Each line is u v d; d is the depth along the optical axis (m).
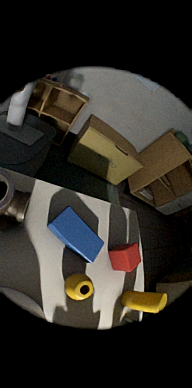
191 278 0.664
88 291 0.105
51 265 0.124
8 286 0.073
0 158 0.299
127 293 0.156
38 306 0.074
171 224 2.175
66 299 0.107
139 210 1.353
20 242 0.113
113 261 0.176
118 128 0.976
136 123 0.894
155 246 1.265
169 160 0.833
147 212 1.491
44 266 0.118
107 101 0.721
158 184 1.562
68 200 0.190
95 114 0.851
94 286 0.142
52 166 0.809
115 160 0.881
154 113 0.747
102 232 0.204
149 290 0.839
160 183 1.532
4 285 0.070
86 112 0.832
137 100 0.667
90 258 0.142
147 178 1.030
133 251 0.169
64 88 0.470
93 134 0.674
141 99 0.648
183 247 2.451
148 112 0.755
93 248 0.152
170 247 1.638
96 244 0.159
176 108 0.606
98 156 0.852
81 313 0.102
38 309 0.065
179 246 2.127
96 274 0.155
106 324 0.103
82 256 0.139
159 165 0.930
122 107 0.761
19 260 0.102
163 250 1.388
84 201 0.211
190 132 0.787
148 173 1.034
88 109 0.803
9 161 0.323
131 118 0.853
